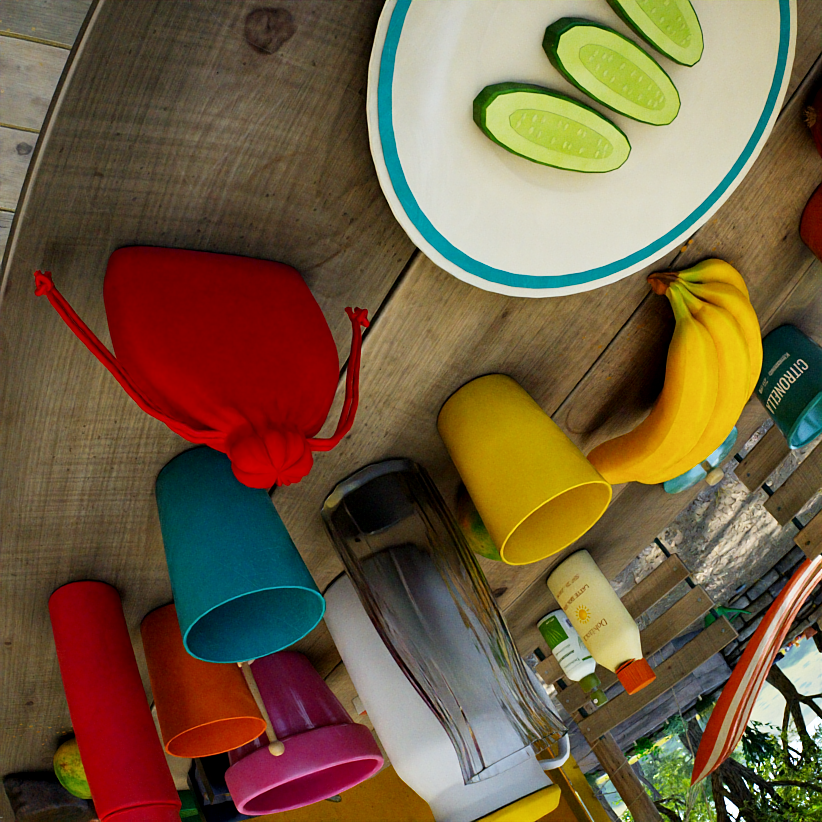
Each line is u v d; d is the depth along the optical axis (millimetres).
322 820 2001
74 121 211
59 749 540
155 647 438
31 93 771
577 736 6418
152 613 455
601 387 500
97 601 393
